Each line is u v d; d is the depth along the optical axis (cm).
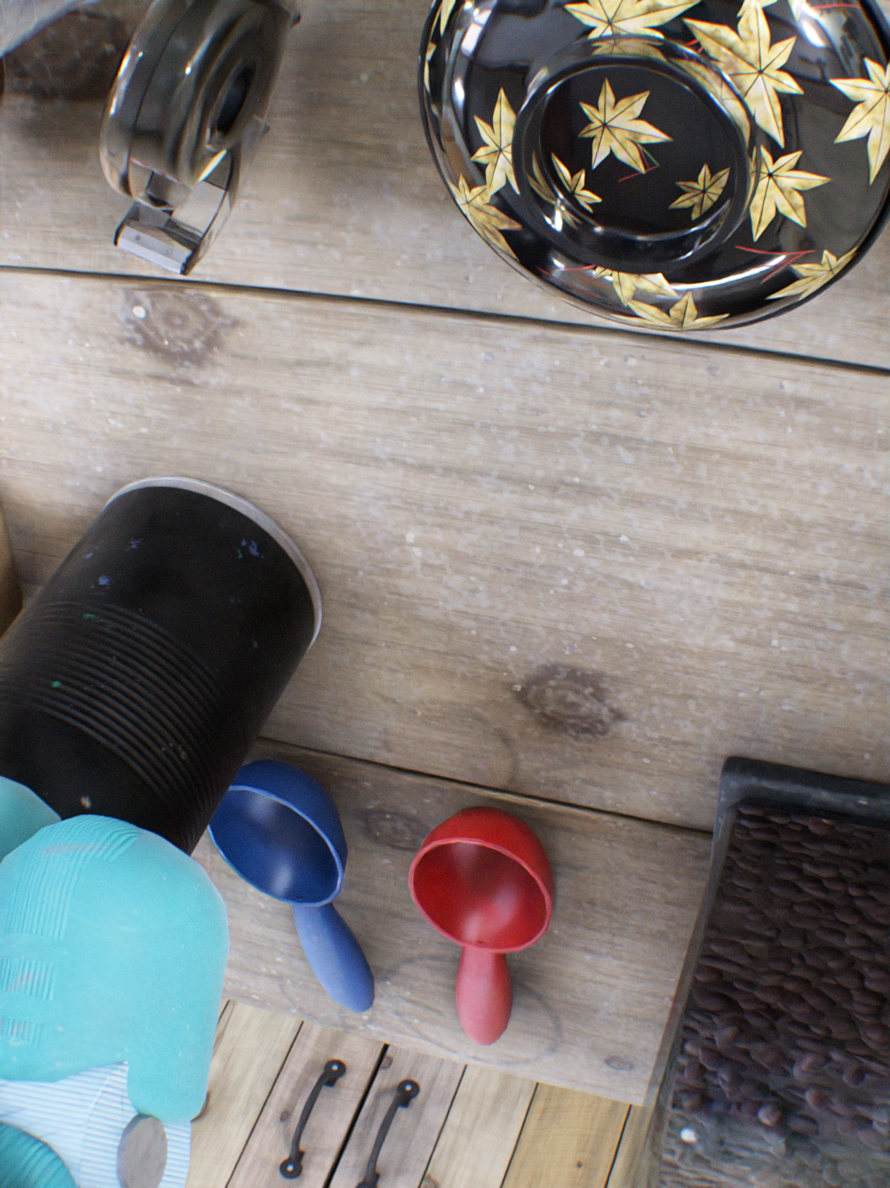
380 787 63.4
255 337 49.2
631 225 33.1
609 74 30.8
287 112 42.9
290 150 43.7
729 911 50.5
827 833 52.7
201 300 48.8
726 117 29.4
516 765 59.5
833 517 46.4
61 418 54.8
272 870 66.6
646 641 52.7
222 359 50.3
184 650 49.6
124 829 9.9
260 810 65.8
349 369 48.8
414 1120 187.5
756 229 32.2
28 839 10.7
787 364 43.4
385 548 53.8
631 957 66.0
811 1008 47.2
